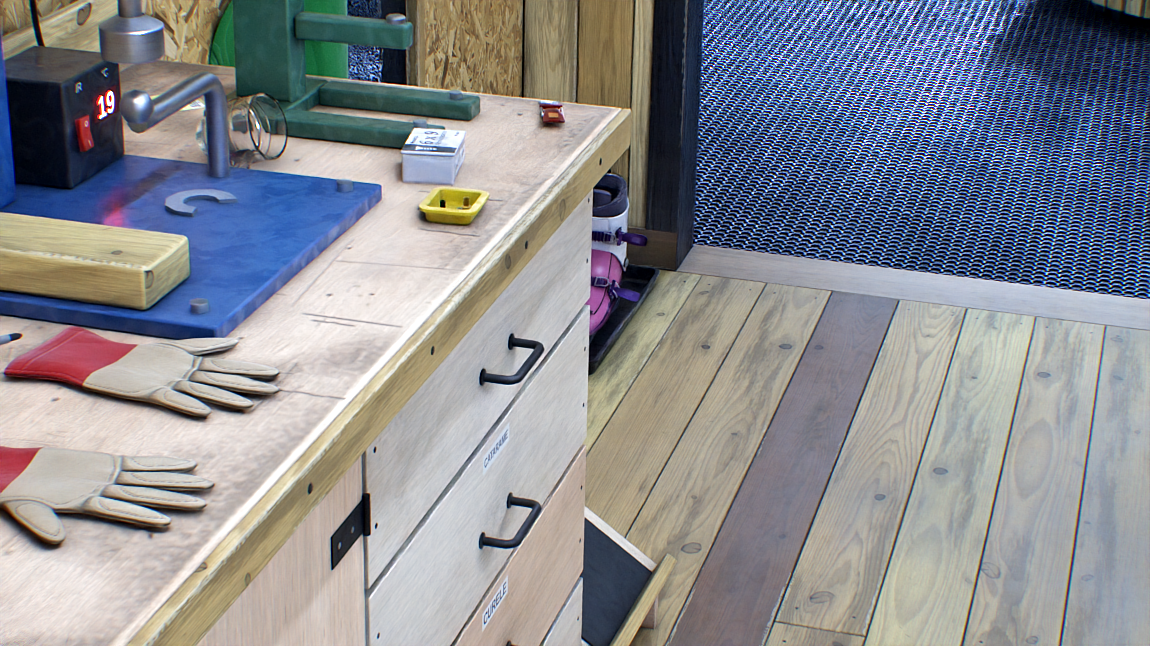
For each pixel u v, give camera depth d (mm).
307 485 1606
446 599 2116
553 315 2377
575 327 2481
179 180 2146
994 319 4236
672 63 4277
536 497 2408
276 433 1649
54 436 1636
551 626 2573
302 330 1840
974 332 4172
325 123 2324
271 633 1665
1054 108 5612
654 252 4447
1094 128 5464
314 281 1946
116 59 1920
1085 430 3765
